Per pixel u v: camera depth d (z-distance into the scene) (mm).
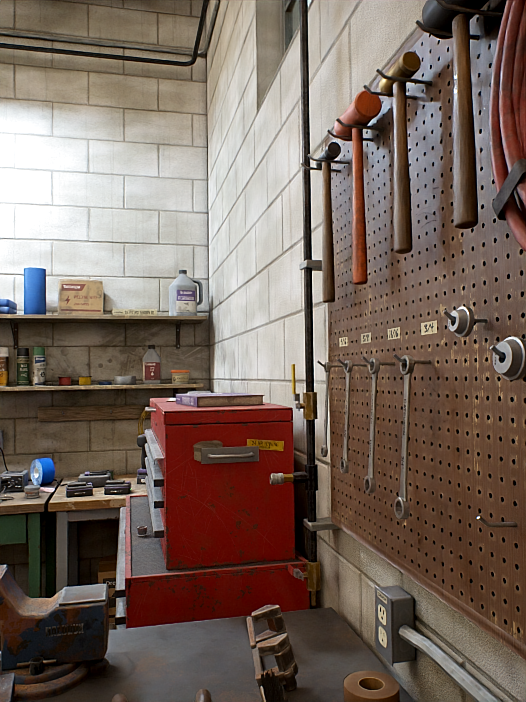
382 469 1111
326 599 1507
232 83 2801
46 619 1059
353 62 1308
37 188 3434
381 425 1114
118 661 1145
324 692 1023
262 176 2194
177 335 3577
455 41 763
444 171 888
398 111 929
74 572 3297
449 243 875
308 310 1426
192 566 1510
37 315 3153
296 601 1516
